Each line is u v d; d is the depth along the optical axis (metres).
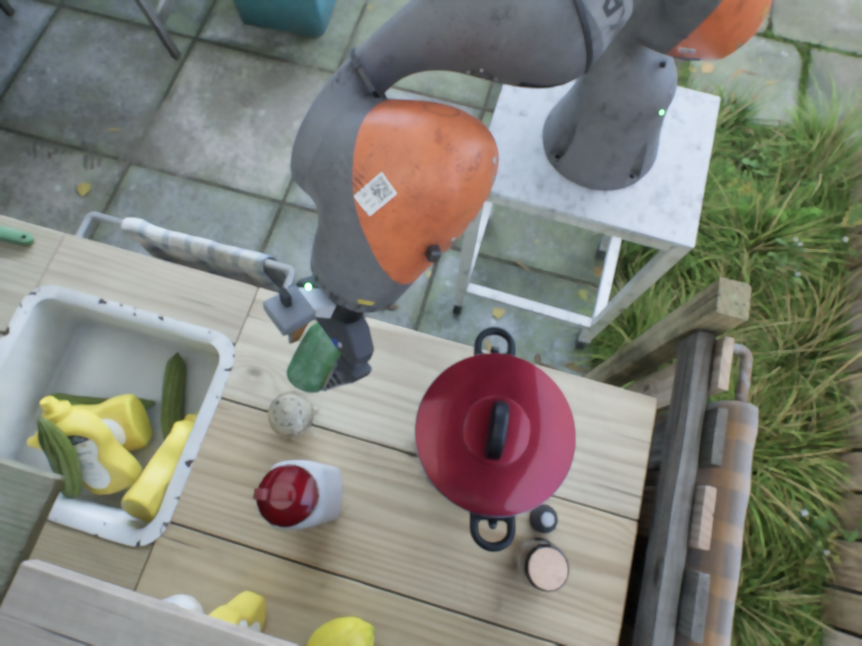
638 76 0.879
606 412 0.854
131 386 0.978
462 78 2.114
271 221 1.918
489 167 0.408
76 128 2.020
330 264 0.471
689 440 0.794
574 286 1.860
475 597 0.773
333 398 0.855
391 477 0.821
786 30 2.208
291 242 1.895
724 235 1.848
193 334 0.881
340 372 0.594
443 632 0.759
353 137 0.399
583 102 0.957
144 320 0.887
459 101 2.082
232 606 0.702
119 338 1.004
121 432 0.891
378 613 0.765
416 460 0.828
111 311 0.891
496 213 1.939
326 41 2.158
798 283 1.834
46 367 0.956
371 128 0.395
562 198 1.071
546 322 1.820
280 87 2.087
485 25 0.382
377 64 0.423
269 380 0.862
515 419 0.643
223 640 0.453
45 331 0.931
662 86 0.900
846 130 2.066
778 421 1.573
